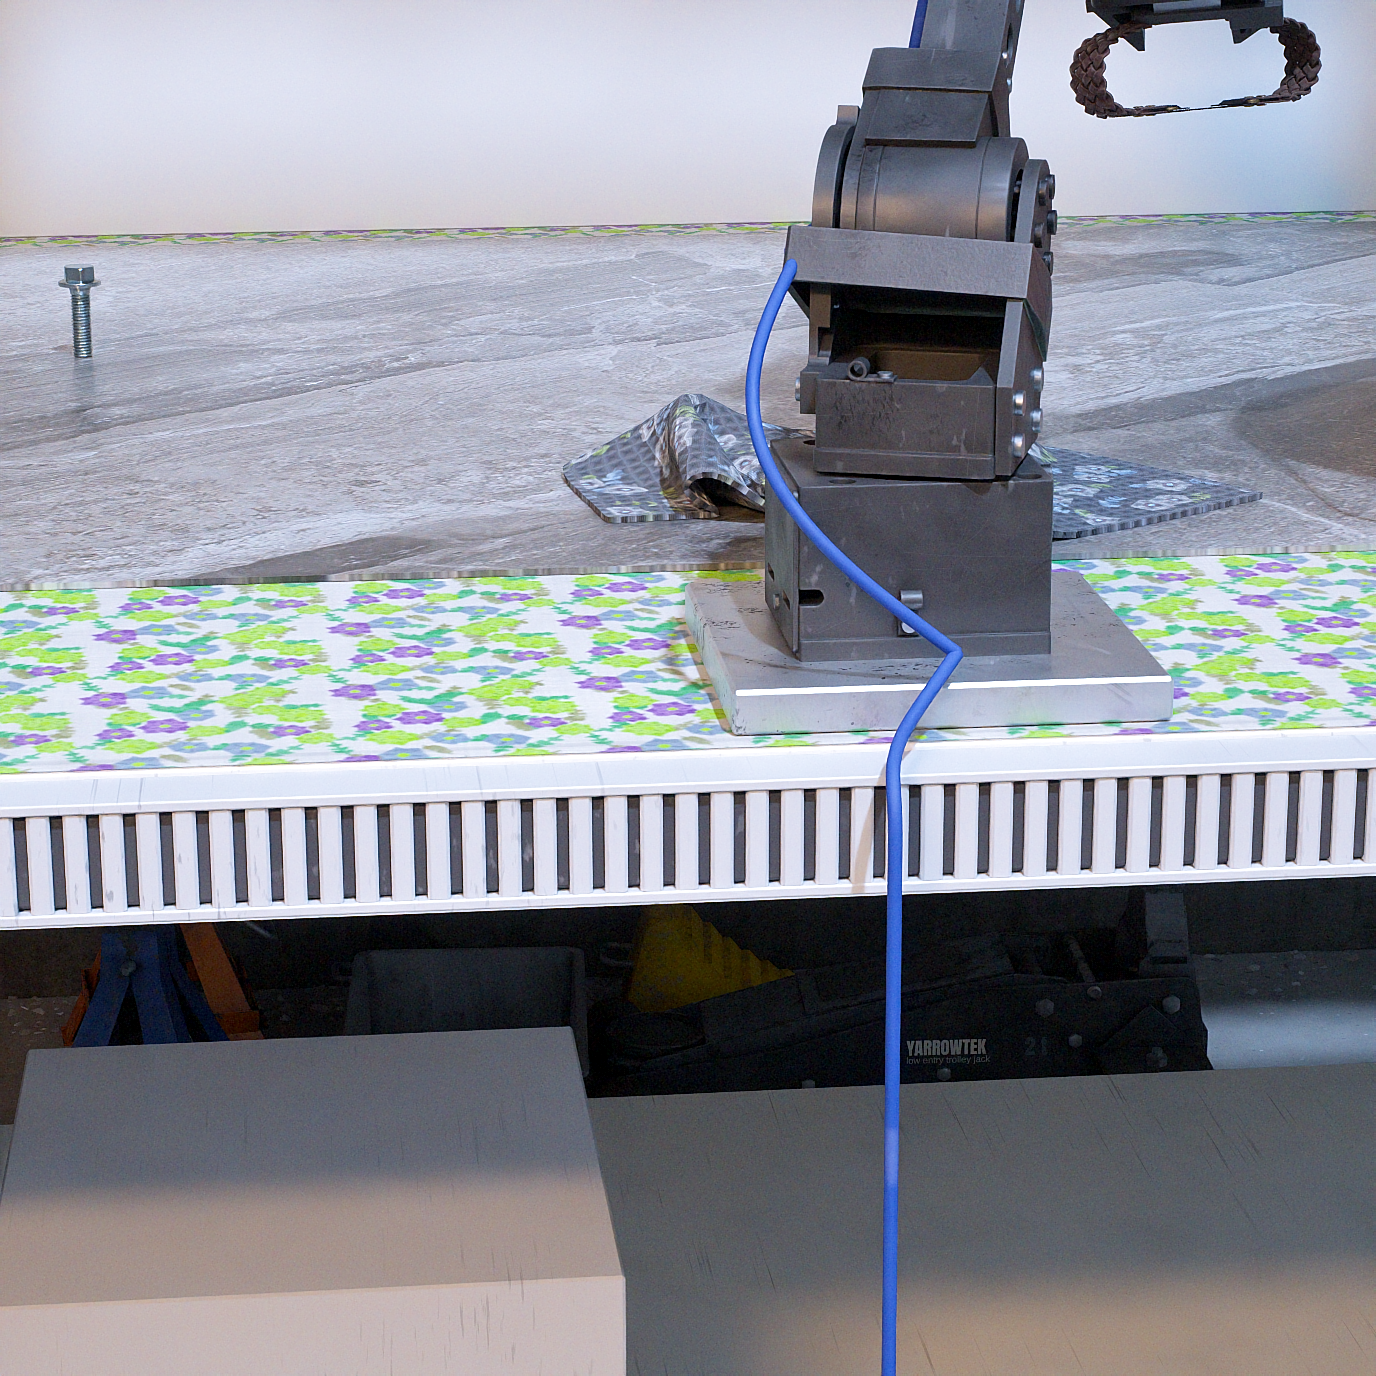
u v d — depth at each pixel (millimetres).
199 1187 1773
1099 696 1306
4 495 1667
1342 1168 2492
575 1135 1834
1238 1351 2221
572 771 1265
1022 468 1341
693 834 1258
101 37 2427
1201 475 1701
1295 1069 2669
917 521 1320
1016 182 1362
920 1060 3152
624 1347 1683
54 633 1439
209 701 1342
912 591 1322
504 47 2458
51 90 2433
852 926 3541
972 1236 2385
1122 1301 2289
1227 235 2428
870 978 3199
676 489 1652
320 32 2442
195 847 1240
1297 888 3576
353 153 2467
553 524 1607
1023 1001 3143
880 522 1318
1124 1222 2406
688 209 2503
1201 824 1279
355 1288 1661
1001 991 3139
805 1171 2490
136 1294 1655
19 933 3460
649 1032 3214
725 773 1262
